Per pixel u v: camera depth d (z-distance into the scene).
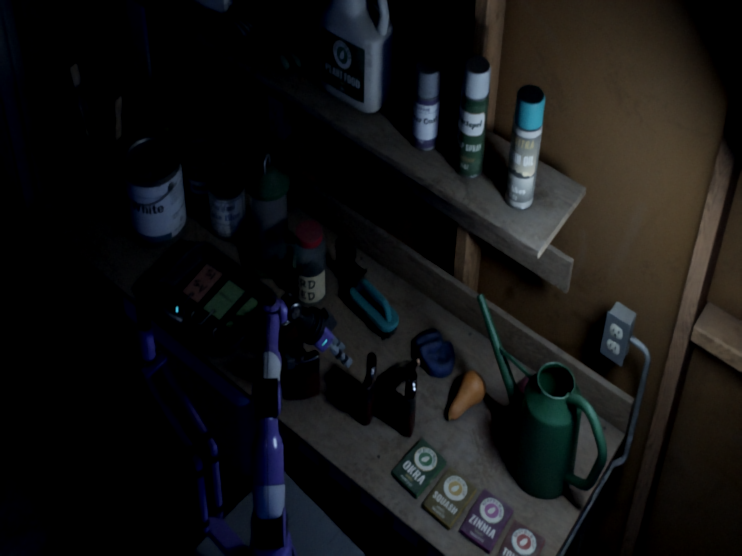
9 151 4.174
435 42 2.597
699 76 2.166
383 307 2.738
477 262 2.817
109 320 3.989
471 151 2.330
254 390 2.135
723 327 2.348
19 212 4.338
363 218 2.913
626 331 2.420
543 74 2.424
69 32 4.157
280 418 2.599
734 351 2.307
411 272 2.865
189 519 3.463
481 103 2.263
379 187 2.975
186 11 2.745
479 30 2.374
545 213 2.308
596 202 2.488
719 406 2.517
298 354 2.550
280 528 2.193
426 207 2.884
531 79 2.453
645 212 2.408
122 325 3.975
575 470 2.530
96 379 3.408
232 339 2.749
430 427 2.596
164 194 2.863
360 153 2.790
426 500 2.450
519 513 2.451
